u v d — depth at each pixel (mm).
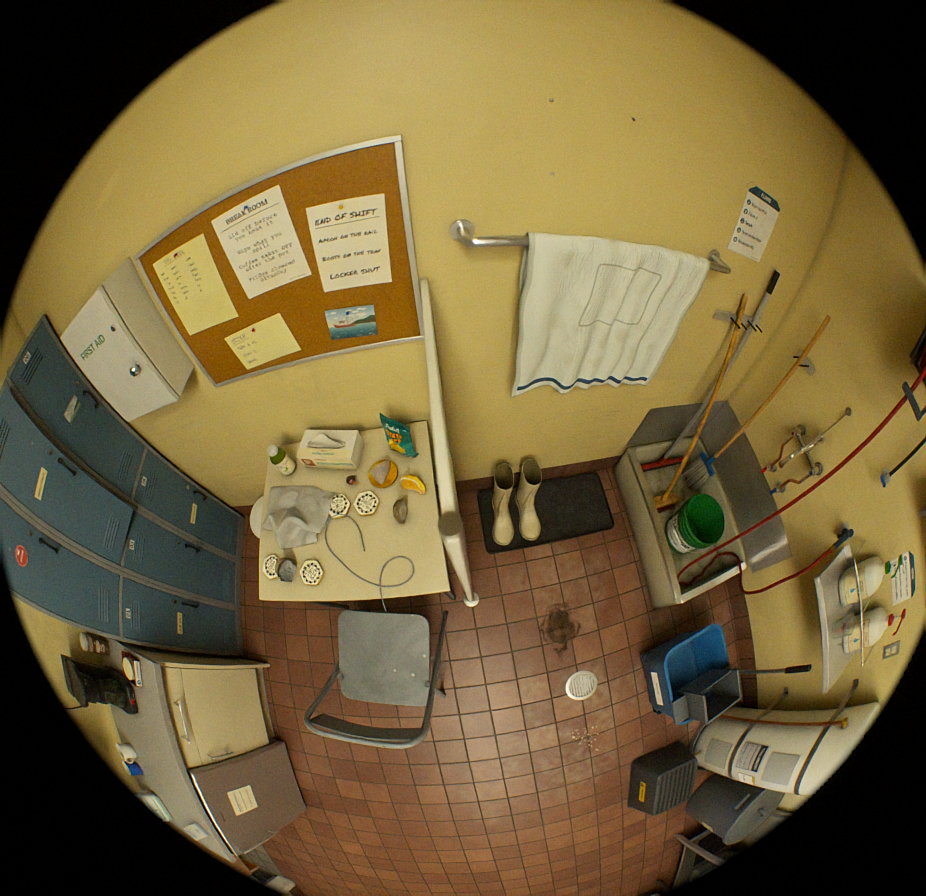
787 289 715
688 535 1352
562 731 1095
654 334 820
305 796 749
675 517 1501
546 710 1172
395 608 1474
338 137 353
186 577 1007
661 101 273
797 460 919
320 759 945
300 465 1072
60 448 340
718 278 729
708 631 1063
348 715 1134
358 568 888
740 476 1349
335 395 996
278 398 945
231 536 1497
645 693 1156
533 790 890
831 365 637
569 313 737
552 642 1371
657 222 586
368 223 536
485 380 1062
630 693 1171
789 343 865
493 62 247
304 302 666
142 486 834
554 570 1572
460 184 505
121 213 204
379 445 1112
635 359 923
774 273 650
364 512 971
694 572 1451
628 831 562
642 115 325
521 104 342
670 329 799
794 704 530
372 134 367
